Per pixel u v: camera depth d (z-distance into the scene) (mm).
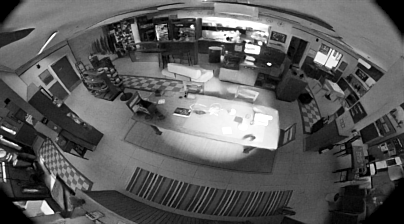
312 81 4072
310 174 1508
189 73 3050
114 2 601
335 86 2775
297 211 824
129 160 2031
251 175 1806
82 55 3458
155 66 4539
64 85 3257
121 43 5130
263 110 2000
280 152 2094
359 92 2406
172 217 938
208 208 1308
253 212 1111
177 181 1774
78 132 1659
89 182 1411
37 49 754
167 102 2154
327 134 1418
